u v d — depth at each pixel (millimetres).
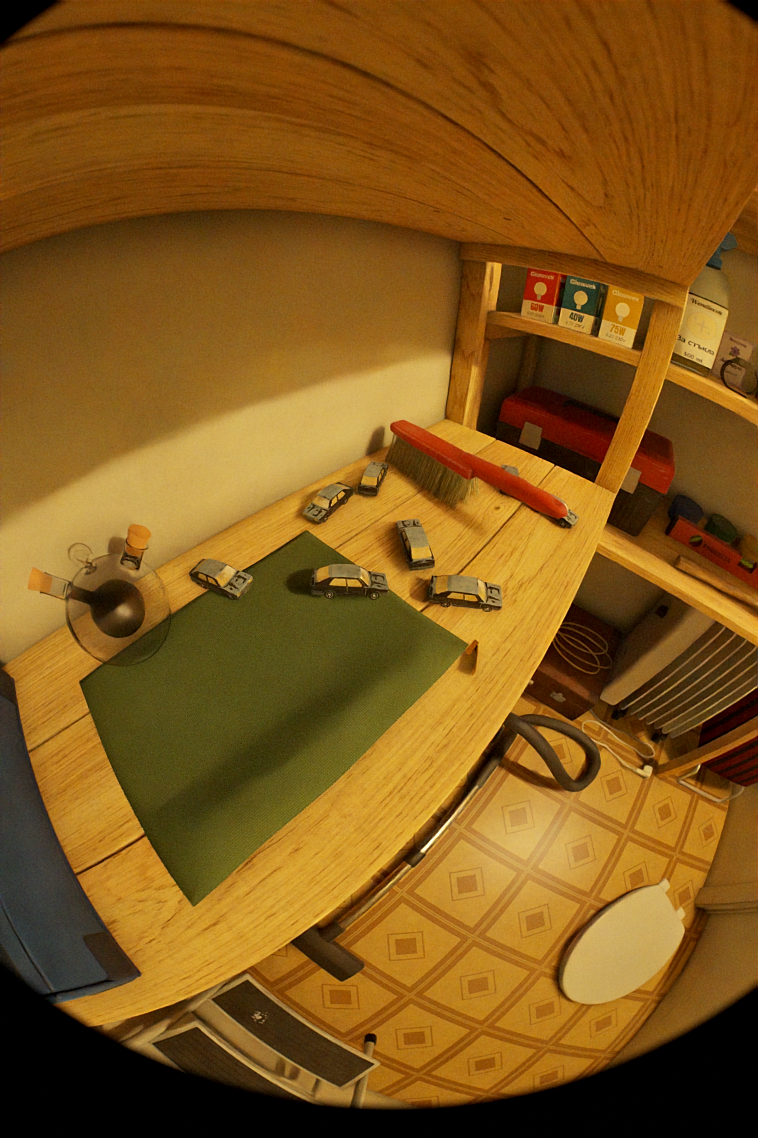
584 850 538
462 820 667
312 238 279
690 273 197
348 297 356
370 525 398
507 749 807
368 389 461
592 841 555
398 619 290
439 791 177
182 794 148
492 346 679
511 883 496
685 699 641
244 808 142
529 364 834
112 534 262
